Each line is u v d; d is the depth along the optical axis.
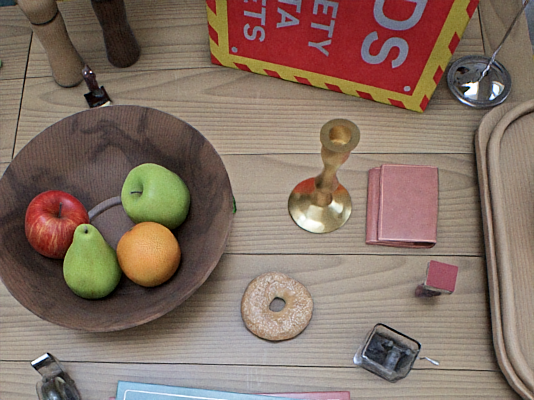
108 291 0.514
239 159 0.579
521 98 0.558
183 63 0.613
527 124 0.521
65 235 0.488
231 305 0.547
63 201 0.494
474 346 0.511
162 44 0.622
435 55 0.484
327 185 0.499
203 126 0.592
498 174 0.499
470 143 0.554
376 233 0.536
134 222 0.520
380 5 0.452
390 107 0.572
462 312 0.519
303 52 0.541
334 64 0.542
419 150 0.559
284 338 0.522
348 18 0.479
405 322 0.523
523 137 0.519
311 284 0.542
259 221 0.562
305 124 0.579
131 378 0.543
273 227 0.559
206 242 0.510
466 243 0.533
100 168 0.554
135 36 0.629
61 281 0.537
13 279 0.489
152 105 0.606
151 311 0.476
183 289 0.482
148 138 0.525
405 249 0.538
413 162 0.556
